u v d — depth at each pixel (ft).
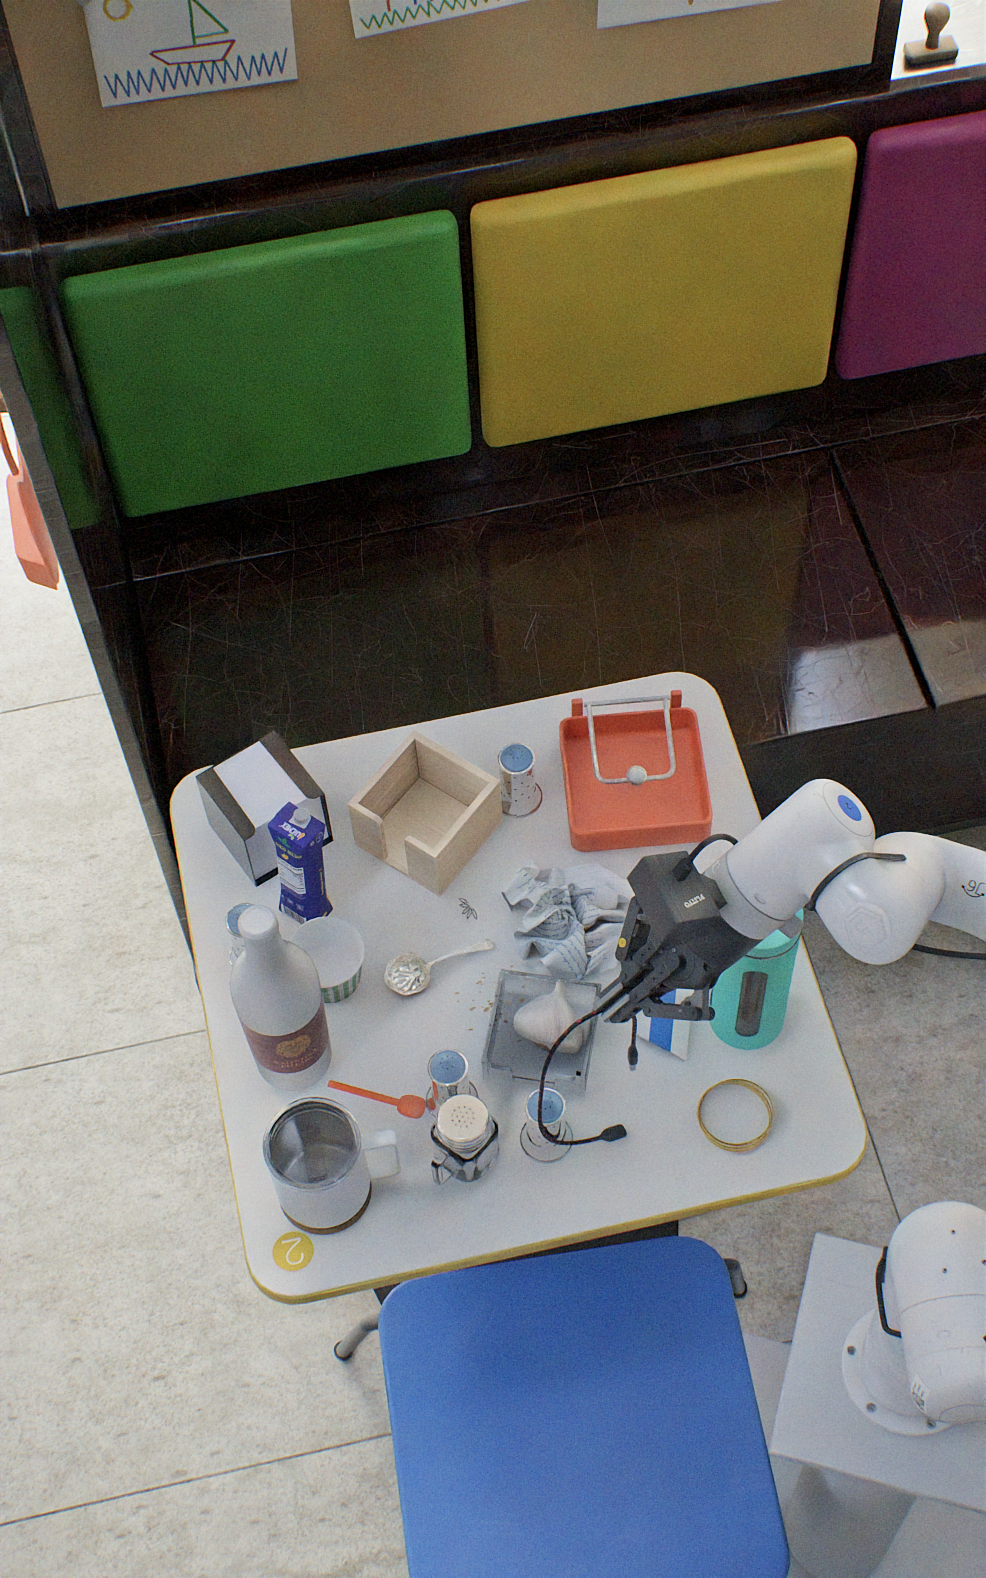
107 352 8.029
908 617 8.914
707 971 5.776
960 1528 8.263
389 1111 6.688
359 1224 6.493
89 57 7.209
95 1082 9.447
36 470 6.453
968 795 9.498
